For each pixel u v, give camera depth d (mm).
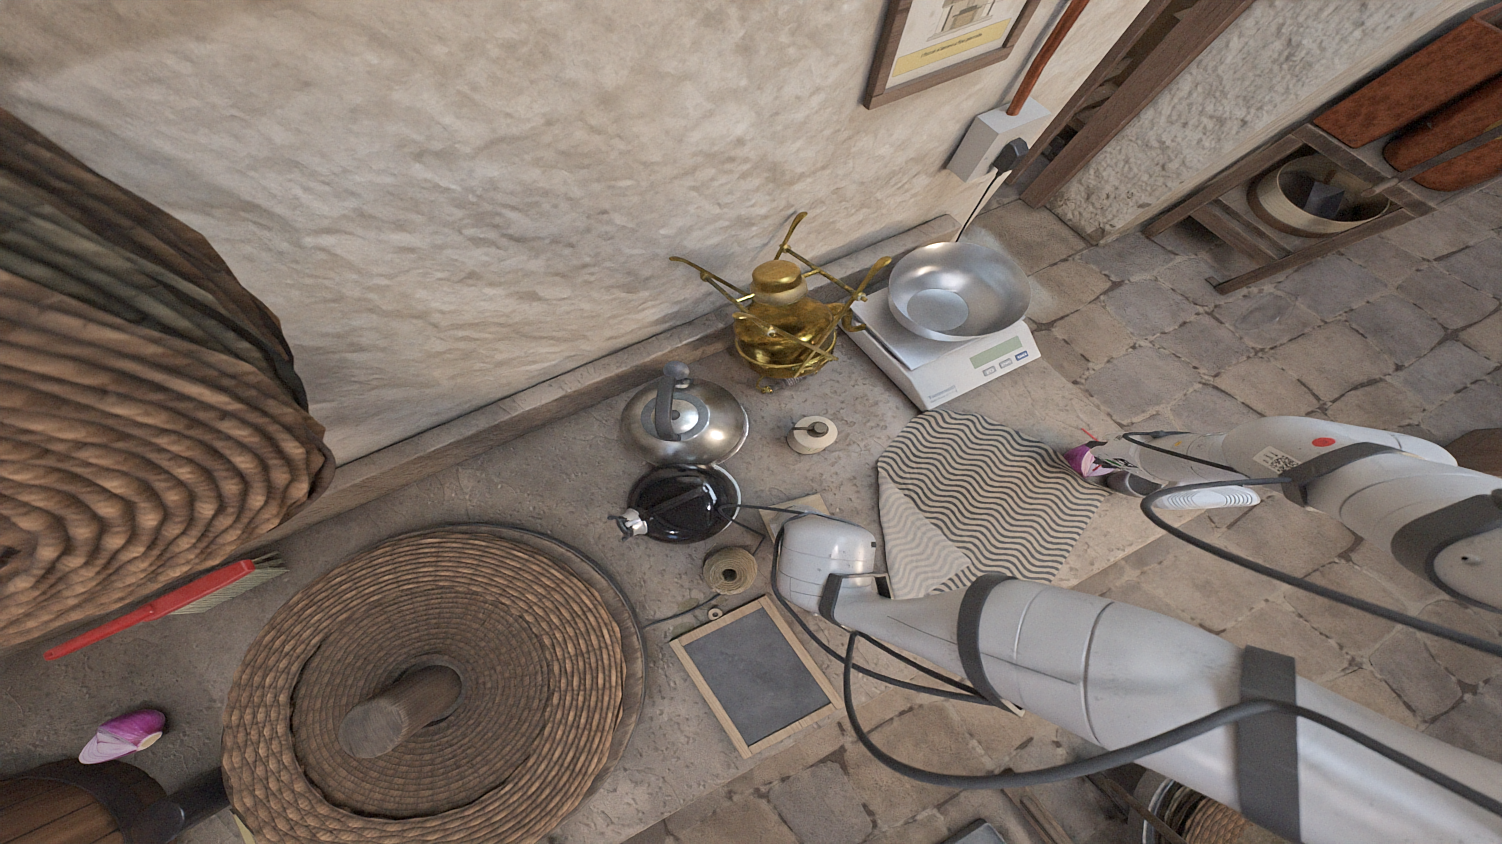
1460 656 1345
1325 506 266
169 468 177
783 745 606
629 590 663
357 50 212
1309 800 147
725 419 636
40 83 178
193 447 173
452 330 446
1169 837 913
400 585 596
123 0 168
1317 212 1497
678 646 631
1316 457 273
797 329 546
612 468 717
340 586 594
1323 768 150
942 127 497
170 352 137
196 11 179
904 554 673
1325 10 977
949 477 713
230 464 198
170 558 258
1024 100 480
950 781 171
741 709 611
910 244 717
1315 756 152
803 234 589
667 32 268
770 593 663
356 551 679
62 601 243
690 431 612
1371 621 1373
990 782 165
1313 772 150
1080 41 461
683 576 669
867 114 420
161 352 135
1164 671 180
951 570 670
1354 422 1561
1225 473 378
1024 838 1212
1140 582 1408
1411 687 1320
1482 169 1089
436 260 353
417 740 557
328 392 450
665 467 626
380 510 697
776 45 309
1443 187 1160
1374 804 142
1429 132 1116
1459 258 1762
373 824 519
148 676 629
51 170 149
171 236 184
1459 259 1760
